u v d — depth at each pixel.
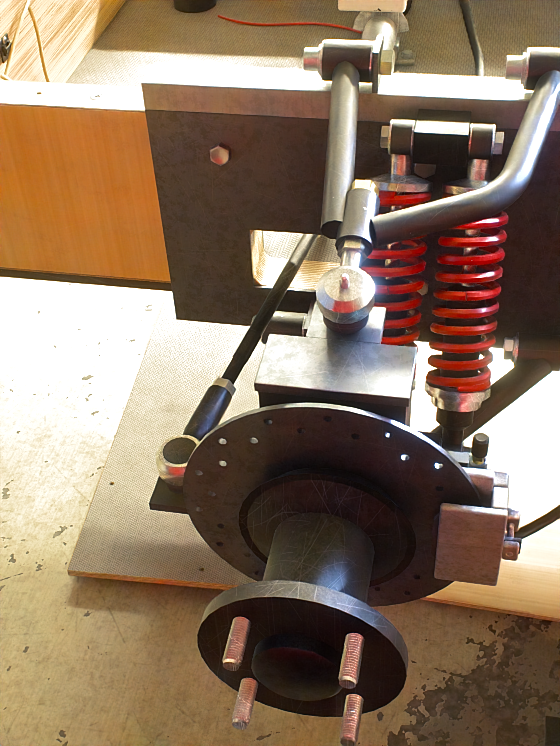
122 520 1.489
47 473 1.605
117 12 1.485
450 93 0.813
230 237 0.945
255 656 0.642
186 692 1.312
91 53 1.389
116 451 1.591
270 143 0.869
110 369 1.779
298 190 0.895
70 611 1.412
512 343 0.925
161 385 1.698
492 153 0.794
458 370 0.829
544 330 0.946
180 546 1.448
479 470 0.694
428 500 0.707
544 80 0.775
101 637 1.379
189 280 0.990
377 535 0.704
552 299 0.921
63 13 1.296
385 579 0.749
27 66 1.210
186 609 1.405
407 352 0.696
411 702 1.286
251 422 0.689
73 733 1.278
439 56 1.330
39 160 0.933
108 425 1.677
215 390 0.828
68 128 0.904
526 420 1.613
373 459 0.690
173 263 0.979
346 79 0.797
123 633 1.382
